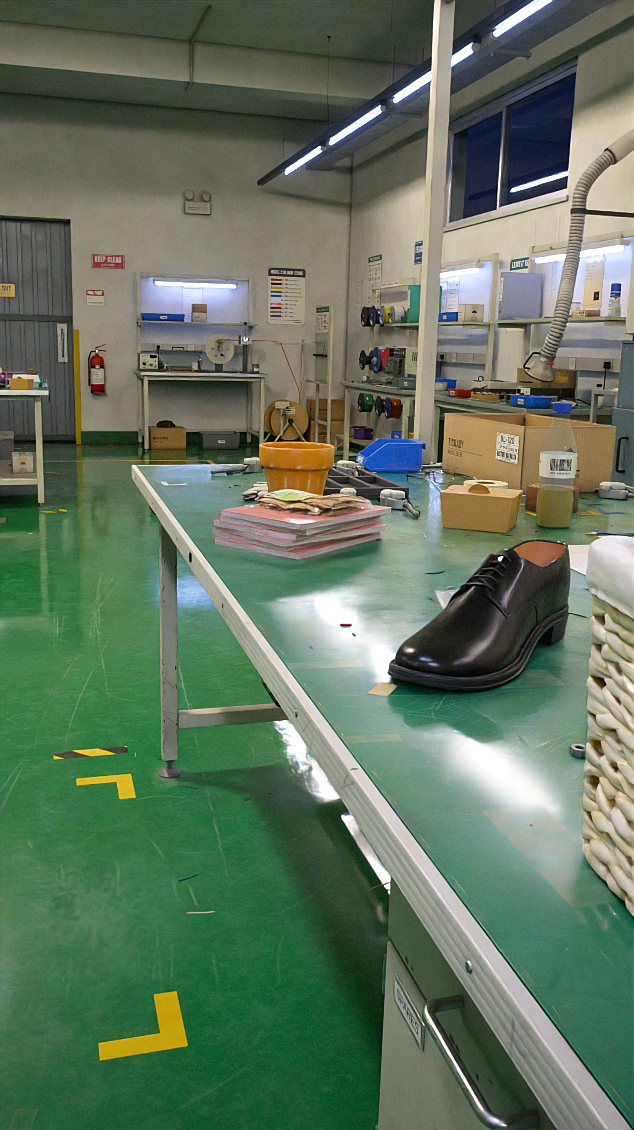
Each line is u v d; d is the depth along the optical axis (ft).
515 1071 1.988
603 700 1.906
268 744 9.006
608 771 1.870
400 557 4.852
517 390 19.563
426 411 8.446
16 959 5.793
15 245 32.830
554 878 1.938
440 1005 2.215
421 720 2.742
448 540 5.311
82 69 24.583
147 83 25.609
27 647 11.625
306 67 26.026
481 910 1.821
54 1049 5.066
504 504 5.507
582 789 2.336
